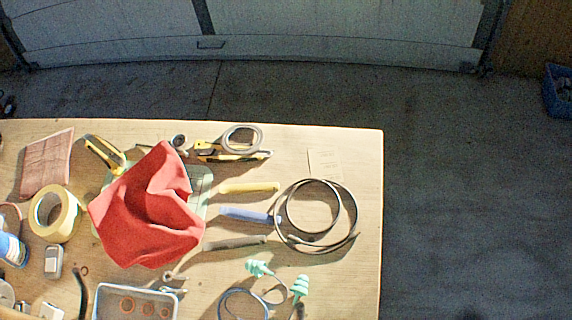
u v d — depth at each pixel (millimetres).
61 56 2170
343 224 709
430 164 1744
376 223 704
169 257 693
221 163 787
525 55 1819
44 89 2197
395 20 1740
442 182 1698
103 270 697
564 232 1519
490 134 1793
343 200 730
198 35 1973
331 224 705
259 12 1800
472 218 1606
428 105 1896
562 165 1678
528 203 1609
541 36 1667
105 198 761
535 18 1577
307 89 1994
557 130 1774
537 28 1629
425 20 1708
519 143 1757
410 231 1607
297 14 1788
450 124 1836
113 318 651
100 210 744
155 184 746
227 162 784
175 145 809
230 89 2034
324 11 1753
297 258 686
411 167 1745
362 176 750
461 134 1805
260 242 705
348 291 651
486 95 1904
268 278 673
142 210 743
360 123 1874
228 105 1985
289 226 715
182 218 715
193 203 747
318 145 789
